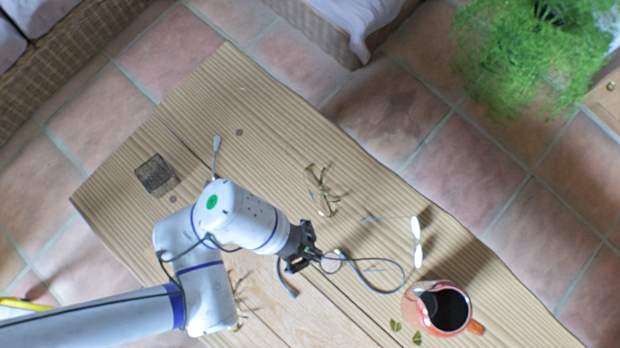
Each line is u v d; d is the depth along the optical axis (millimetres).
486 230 1677
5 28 1417
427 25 1891
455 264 1114
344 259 1013
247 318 1057
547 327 1074
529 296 1094
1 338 588
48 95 1806
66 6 1514
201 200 786
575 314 1597
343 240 1128
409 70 1838
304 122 1204
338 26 1581
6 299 1408
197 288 786
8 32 1417
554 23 1597
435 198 1705
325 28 1659
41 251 1646
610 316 1593
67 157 1740
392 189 1161
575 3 1473
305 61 1844
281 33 1876
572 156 1751
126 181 1161
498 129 1776
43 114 1785
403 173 1729
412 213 1146
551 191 1716
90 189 1156
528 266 1642
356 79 1825
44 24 1488
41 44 1549
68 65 1741
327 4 1498
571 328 1584
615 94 1588
